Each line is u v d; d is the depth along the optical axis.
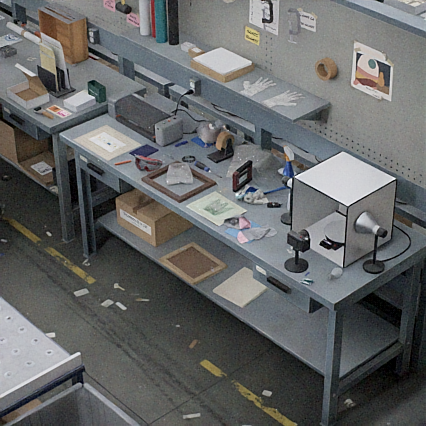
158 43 6.371
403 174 5.559
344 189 5.314
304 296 5.326
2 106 6.964
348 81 5.597
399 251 5.498
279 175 6.103
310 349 5.874
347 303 5.268
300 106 5.718
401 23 5.166
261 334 6.367
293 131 6.078
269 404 5.883
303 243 5.270
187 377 6.069
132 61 7.001
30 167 7.410
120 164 6.219
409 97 5.319
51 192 7.648
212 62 6.034
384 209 5.427
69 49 7.450
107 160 6.257
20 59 7.363
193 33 6.412
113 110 6.604
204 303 6.611
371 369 5.794
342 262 5.422
